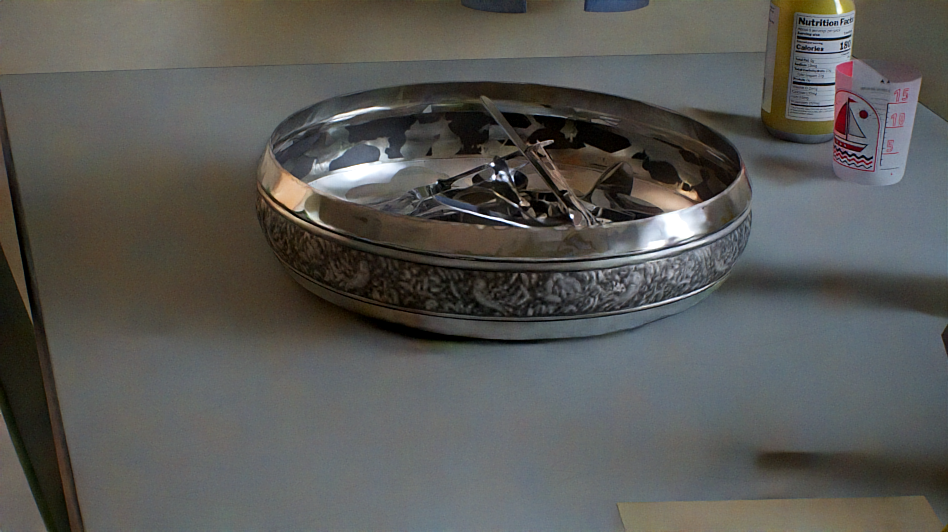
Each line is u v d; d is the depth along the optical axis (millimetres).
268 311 1381
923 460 1218
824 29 1705
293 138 1518
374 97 1566
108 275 1427
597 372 1314
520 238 1307
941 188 1657
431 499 1153
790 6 1708
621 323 1349
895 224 1578
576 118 1594
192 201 1564
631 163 1582
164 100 1785
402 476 1177
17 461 2189
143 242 1485
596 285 1320
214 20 2077
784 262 1497
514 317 1322
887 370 1333
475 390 1283
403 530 1120
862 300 1438
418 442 1216
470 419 1246
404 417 1245
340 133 1561
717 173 1519
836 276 1477
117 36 2060
